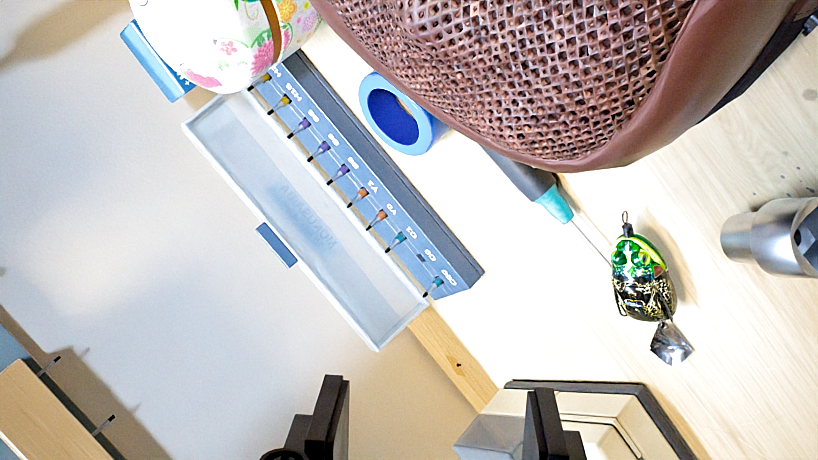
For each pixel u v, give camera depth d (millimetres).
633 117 265
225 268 605
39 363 539
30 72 567
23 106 561
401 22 277
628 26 232
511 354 578
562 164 300
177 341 581
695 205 384
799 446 442
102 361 556
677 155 372
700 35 233
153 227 587
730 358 434
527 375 582
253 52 417
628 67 243
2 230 543
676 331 444
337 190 592
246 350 602
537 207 459
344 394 245
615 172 404
